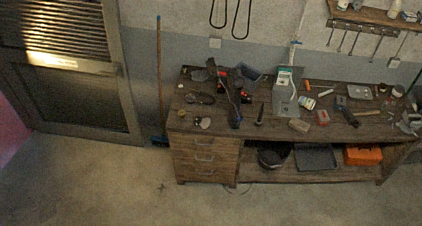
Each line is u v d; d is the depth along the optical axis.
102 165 2.051
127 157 2.195
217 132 1.730
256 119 1.854
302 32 2.110
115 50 1.662
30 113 1.900
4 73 1.631
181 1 1.822
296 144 2.602
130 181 2.033
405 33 2.252
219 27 1.902
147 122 2.501
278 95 2.135
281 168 2.402
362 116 2.178
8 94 1.807
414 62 2.472
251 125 1.850
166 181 2.145
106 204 1.817
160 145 2.379
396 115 2.277
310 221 2.200
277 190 2.378
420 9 2.108
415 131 2.056
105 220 1.726
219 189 2.239
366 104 2.303
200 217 1.987
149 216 1.861
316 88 2.316
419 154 2.943
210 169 2.004
